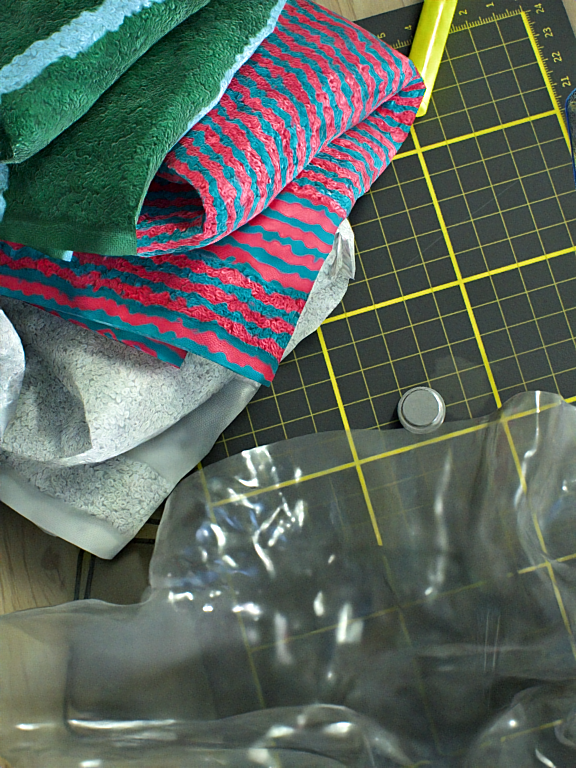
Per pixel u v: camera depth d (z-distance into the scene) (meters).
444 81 0.745
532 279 0.719
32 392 0.701
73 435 0.679
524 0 0.752
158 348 0.674
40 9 0.659
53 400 0.699
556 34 0.747
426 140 0.739
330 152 0.700
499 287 0.719
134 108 0.660
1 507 0.717
